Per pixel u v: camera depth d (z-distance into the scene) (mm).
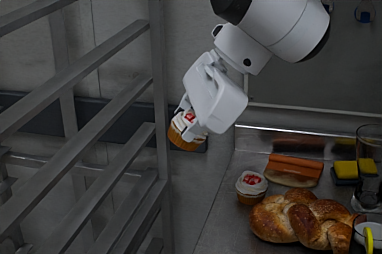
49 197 1491
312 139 1141
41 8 645
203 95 779
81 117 1294
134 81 1072
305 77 1089
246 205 1006
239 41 746
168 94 1221
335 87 1079
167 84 1210
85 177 1414
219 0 634
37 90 712
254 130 1173
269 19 634
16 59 1301
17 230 1460
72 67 797
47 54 1267
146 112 1232
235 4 622
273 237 871
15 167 1477
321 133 1131
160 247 1290
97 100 1263
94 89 1272
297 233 853
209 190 1314
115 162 1008
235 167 1141
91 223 1370
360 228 718
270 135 1167
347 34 1021
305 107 1120
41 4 669
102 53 857
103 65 1236
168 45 1164
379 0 971
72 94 1196
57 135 1343
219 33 793
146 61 1198
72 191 1452
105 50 872
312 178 1075
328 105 1102
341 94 1082
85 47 1225
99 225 1483
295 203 911
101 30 1194
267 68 1105
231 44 751
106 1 1157
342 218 870
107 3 1159
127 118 1255
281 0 626
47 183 714
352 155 1130
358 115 1093
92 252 943
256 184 993
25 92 1329
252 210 908
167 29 1147
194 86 829
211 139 1244
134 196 1113
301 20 640
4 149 1327
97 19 1184
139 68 1212
